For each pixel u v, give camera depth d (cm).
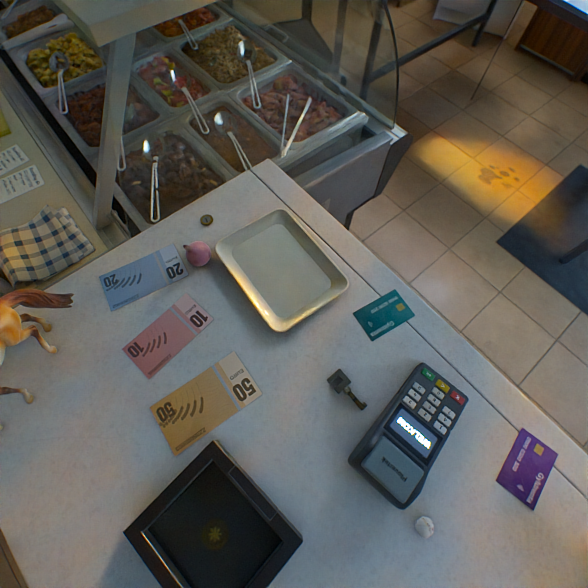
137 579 37.0
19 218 68.2
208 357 48.3
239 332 50.0
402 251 162.7
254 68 106.1
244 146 91.3
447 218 172.0
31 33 110.5
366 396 46.3
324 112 95.4
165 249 56.0
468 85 221.3
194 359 48.1
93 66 105.9
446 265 159.7
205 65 104.9
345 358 48.6
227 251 55.4
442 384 44.4
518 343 143.2
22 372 46.8
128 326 50.1
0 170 73.9
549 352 141.7
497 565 38.1
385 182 121.3
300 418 44.9
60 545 38.2
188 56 109.5
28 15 122.8
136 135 90.2
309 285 53.2
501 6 231.6
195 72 103.2
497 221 171.8
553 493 41.4
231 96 98.4
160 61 103.8
